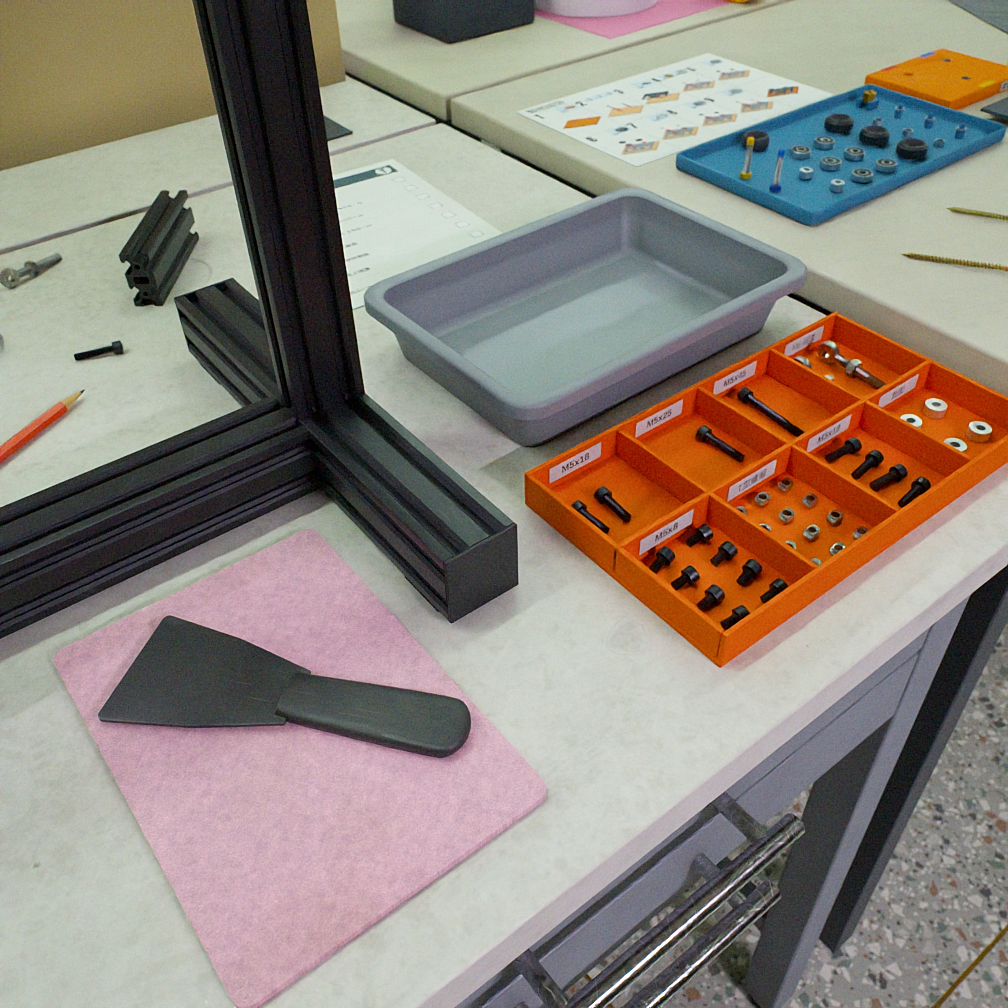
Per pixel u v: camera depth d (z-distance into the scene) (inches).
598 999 16.27
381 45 40.42
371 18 43.35
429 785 14.94
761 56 38.34
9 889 14.00
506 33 41.28
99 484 18.43
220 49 14.70
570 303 25.66
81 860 14.31
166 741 15.64
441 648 17.17
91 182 32.54
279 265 17.34
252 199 16.31
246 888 13.76
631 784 15.06
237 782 15.05
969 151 30.46
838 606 17.71
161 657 16.72
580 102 34.91
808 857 32.14
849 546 17.64
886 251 26.13
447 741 15.14
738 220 27.69
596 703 16.21
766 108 34.08
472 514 17.60
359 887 13.74
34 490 20.65
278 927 13.33
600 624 17.51
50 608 17.65
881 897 44.05
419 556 17.26
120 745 15.60
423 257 27.98
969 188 28.94
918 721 31.56
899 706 25.45
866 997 40.85
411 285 23.81
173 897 13.85
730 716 15.96
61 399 23.14
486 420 22.16
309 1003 12.73
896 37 39.76
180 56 35.08
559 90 35.95
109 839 14.55
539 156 32.76
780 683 16.44
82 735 15.96
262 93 15.46
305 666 16.73
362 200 30.93
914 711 26.69
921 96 33.80
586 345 24.12
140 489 18.19
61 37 32.42
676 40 40.08
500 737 15.56
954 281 24.85
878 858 36.59
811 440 20.28
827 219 27.62
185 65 35.35
